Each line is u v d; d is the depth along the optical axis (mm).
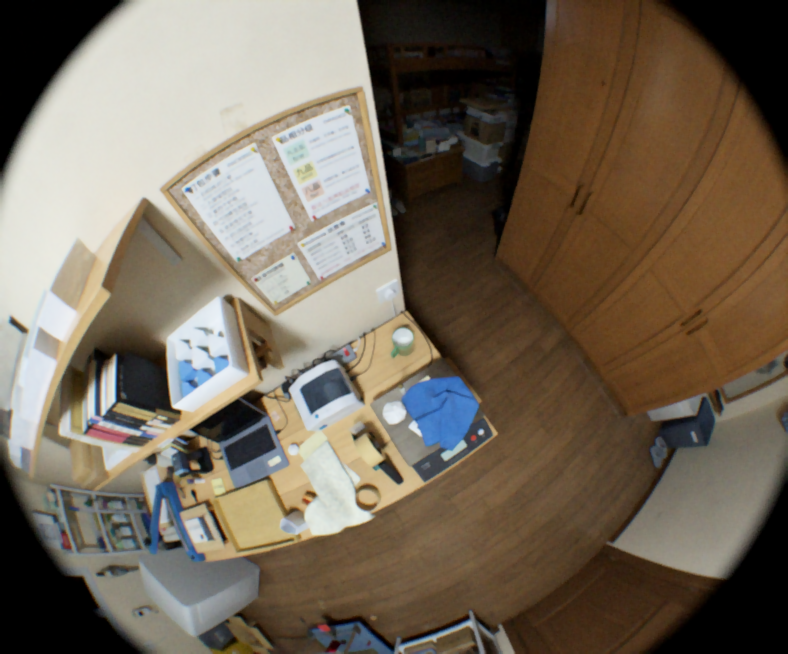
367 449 650
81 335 113
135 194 203
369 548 1129
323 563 1068
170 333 447
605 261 1025
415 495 1295
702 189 302
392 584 974
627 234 804
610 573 516
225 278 462
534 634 397
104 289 121
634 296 923
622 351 1142
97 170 115
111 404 215
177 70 107
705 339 512
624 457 1134
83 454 219
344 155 397
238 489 710
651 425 1175
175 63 95
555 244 1316
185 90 144
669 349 767
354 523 641
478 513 1187
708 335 490
